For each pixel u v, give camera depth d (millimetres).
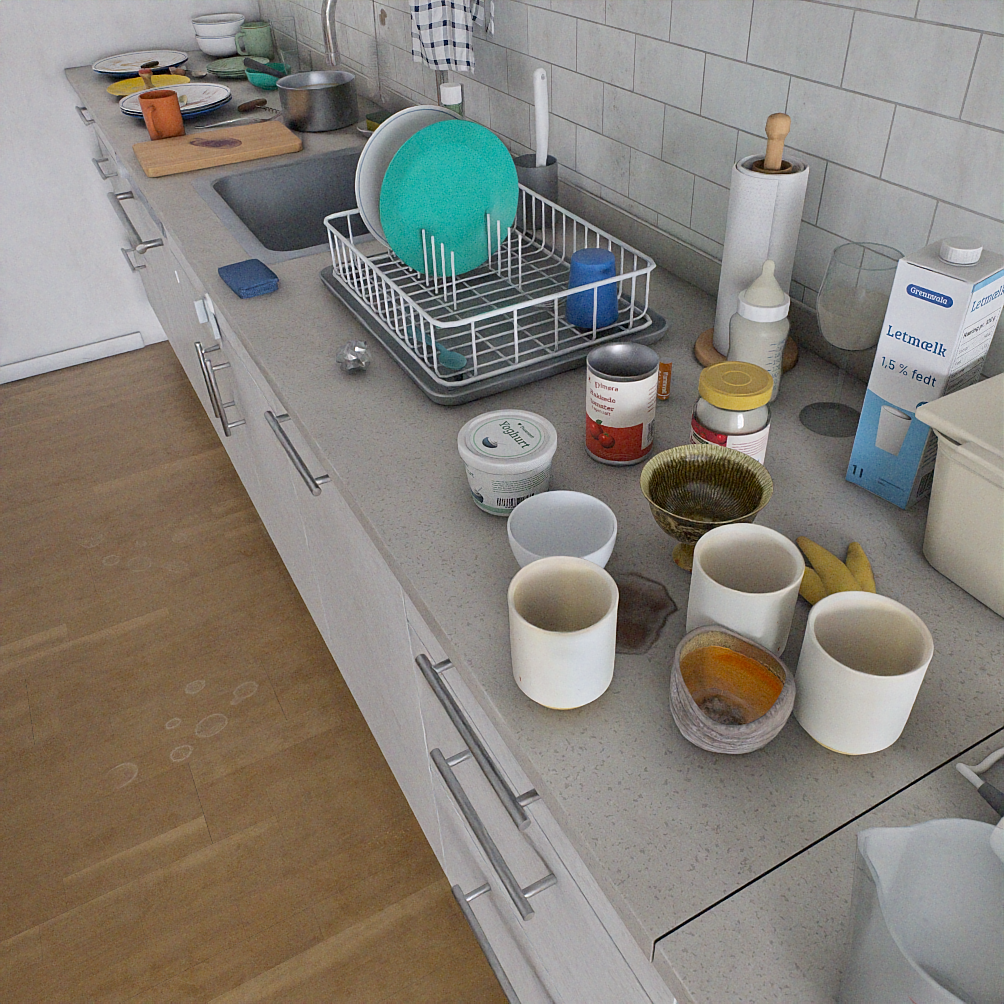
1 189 2663
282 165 1770
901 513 847
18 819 1644
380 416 1021
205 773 1707
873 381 816
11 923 1488
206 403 2360
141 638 1997
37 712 1842
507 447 839
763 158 984
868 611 637
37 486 2477
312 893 1508
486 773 723
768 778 625
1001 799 569
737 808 607
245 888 1520
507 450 835
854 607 638
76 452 2604
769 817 601
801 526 838
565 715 675
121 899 1513
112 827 1623
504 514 863
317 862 1552
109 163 2612
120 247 2911
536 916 918
